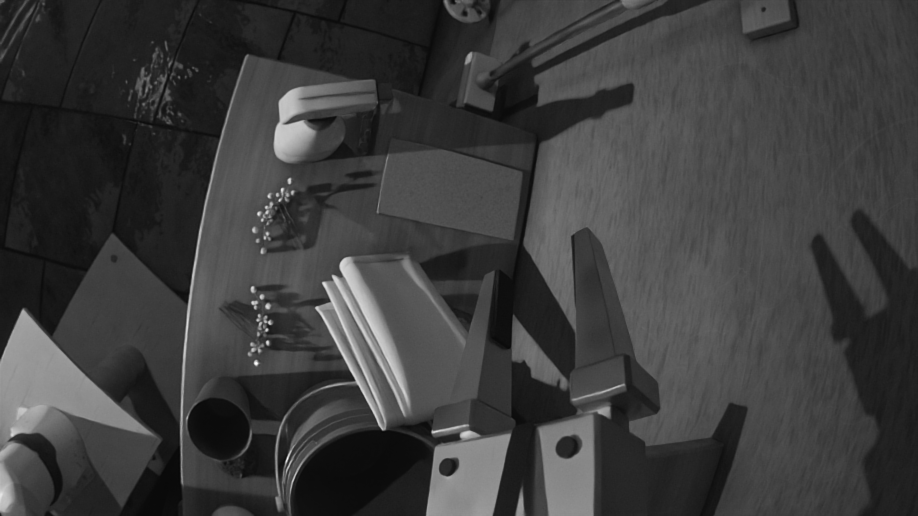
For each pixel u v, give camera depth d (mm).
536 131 718
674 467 295
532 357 619
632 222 492
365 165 601
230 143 529
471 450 136
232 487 536
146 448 604
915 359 186
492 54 940
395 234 620
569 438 114
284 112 379
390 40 1364
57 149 958
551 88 697
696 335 384
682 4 447
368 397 433
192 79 1132
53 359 532
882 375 209
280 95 551
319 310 533
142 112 1076
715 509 312
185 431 511
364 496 546
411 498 507
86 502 541
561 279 594
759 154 346
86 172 1011
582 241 170
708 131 405
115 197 1058
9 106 853
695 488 310
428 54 1416
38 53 881
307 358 579
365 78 1341
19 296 913
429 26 1413
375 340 488
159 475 1102
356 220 599
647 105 493
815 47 286
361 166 599
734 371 337
